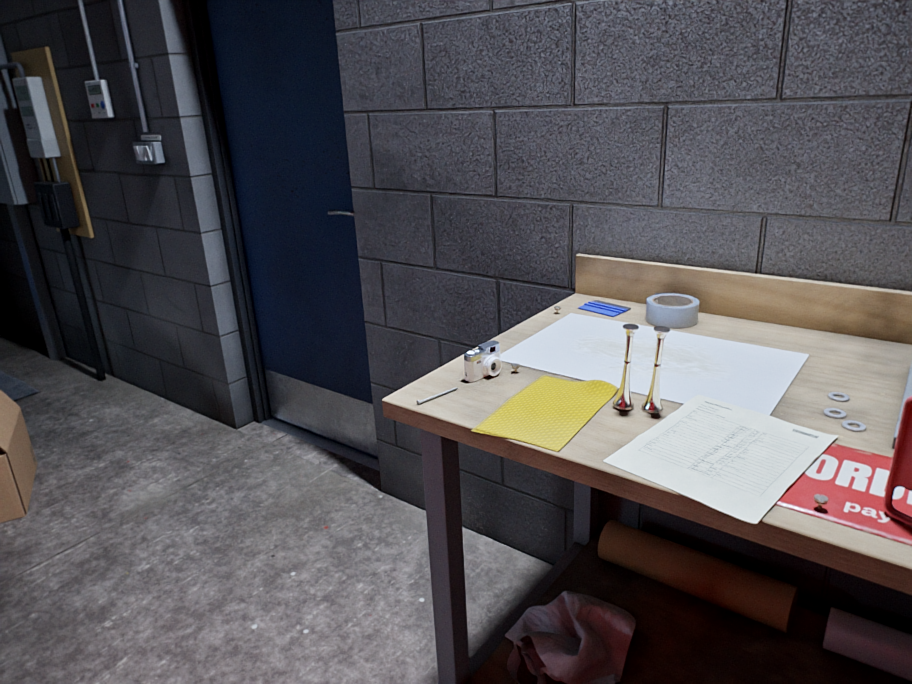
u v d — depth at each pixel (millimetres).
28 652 1842
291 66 2315
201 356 3015
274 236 2667
